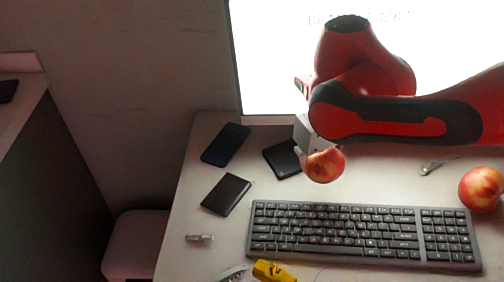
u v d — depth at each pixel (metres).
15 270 1.102
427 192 1.007
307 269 0.899
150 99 1.258
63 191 1.318
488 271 0.868
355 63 0.735
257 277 0.855
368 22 0.725
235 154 1.134
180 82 1.208
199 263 0.928
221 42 1.112
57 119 1.288
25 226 1.142
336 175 0.937
